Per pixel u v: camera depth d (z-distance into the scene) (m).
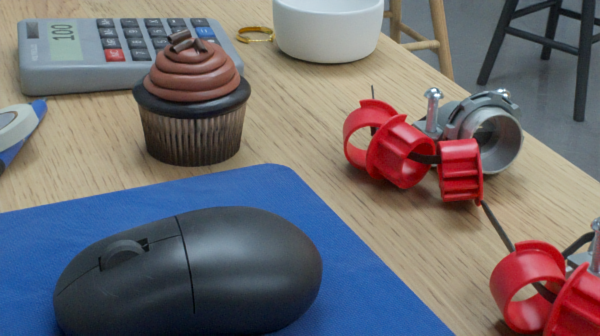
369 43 0.691
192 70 0.528
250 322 0.389
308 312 0.418
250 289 0.385
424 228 0.492
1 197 0.507
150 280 0.383
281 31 0.690
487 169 0.533
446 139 0.533
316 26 0.670
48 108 0.609
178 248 0.392
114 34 0.675
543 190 0.533
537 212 0.511
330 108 0.623
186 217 0.411
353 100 0.635
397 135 0.513
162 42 0.669
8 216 0.482
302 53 0.686
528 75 2.749
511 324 0.408
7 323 0.405
